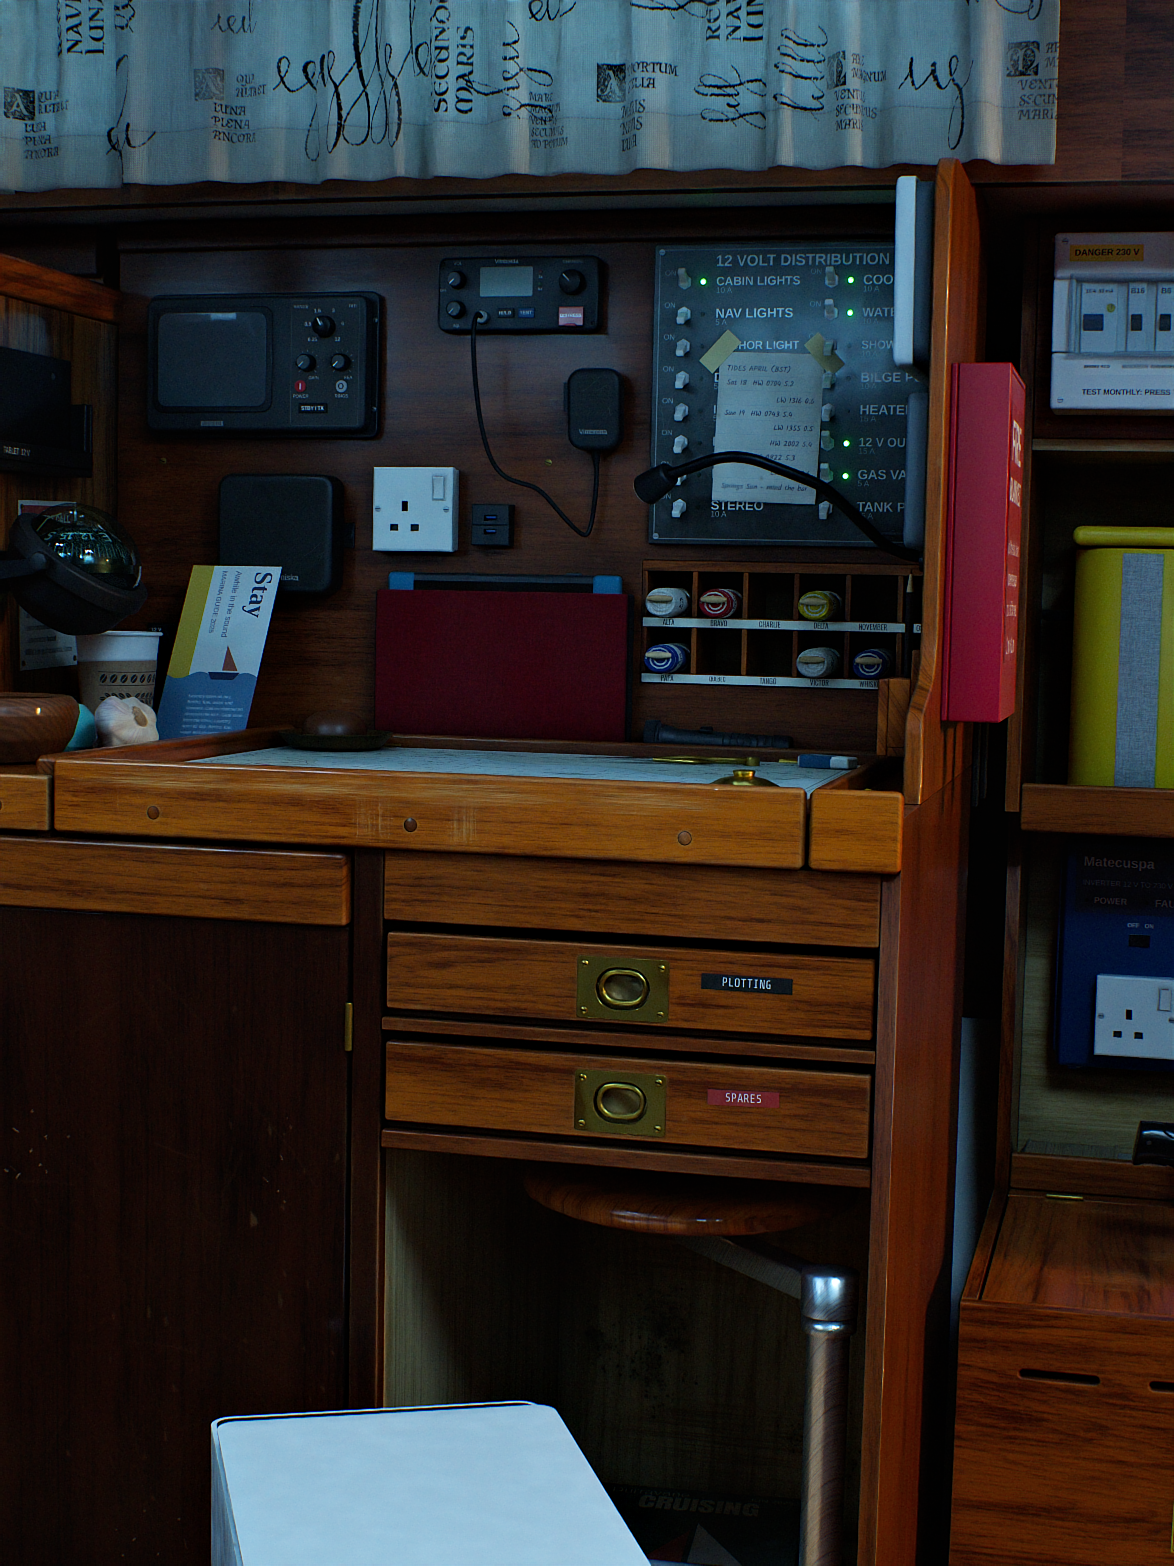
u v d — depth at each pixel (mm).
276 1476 1559
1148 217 2228
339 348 2342
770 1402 2347
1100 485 2547
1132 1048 2423
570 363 2317
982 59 1949
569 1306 2394
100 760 1822
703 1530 2225
